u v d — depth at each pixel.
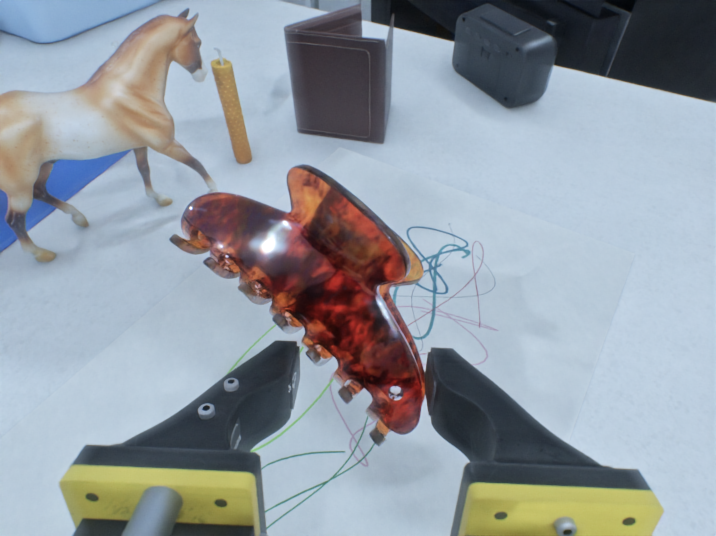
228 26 0.710
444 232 0.403
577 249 0.387
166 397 0.304
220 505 0.105
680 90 0.778
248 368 0.157
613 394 0.301
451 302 0.353
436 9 0.949
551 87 0.570
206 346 0.330
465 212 0.420
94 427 0.291
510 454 0.126
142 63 0.334
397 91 0.569
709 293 0.355
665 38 0.679
